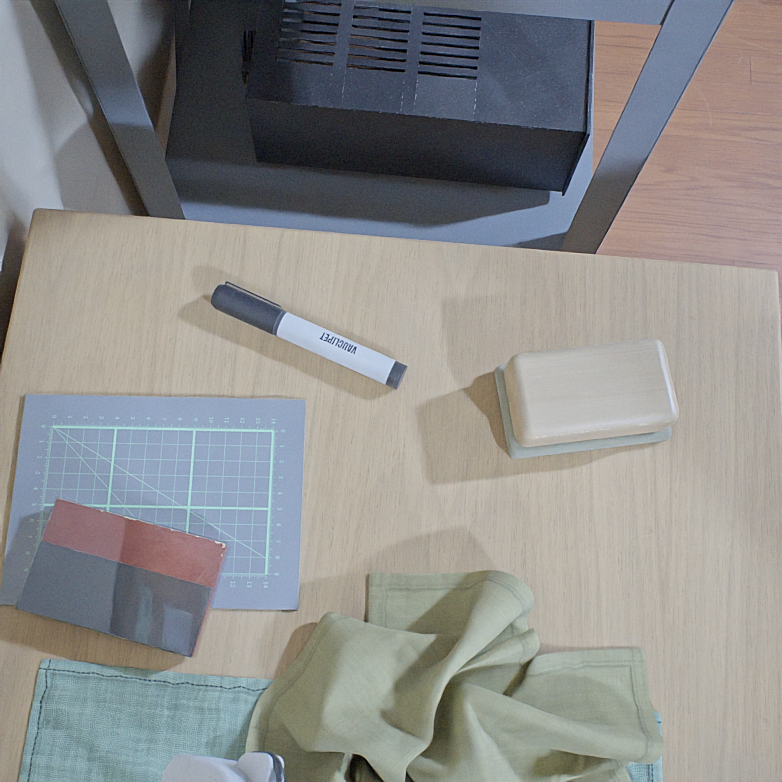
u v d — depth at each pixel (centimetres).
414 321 62.9
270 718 55.1
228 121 100.4
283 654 56.5
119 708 55.3
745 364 62.4
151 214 95.2
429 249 64.5
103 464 59.4
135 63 92.7
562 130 86.9
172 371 61.6
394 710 53.2
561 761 54.2
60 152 74.4
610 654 56.6
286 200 97.7
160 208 93.8
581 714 55.3
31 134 68.3
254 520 58.5
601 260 64.4
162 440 59.9
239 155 99.2
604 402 57.1
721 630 57.3
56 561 55.8
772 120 163.1
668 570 58.3
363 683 53.1
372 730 51.8
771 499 59.8
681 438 60.8
